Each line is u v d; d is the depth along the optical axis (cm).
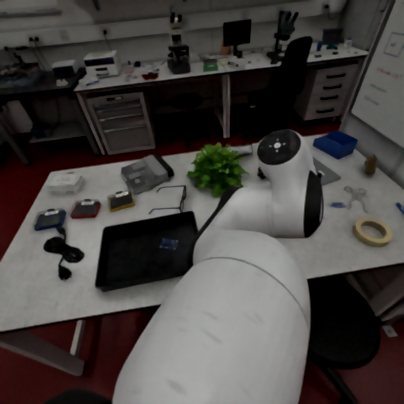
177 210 95.3
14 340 80.6
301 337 14.6
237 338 12.0
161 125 318.5
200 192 102.2
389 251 75.0
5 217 209.3
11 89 223.3
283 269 17.5
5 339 77.2
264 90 259.9
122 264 78.6
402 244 76.5
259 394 10.7
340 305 88.2
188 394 9.9
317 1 251.4
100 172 118.7
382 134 101.3
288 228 36.8
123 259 80.0
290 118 306.2
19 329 66.7
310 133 275.3
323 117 278.6
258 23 263.1
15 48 226.3
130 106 237.1
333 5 255.8
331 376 103.6
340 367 76.0
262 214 38.2
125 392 11.2
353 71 246.2
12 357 128.2
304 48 195.8
